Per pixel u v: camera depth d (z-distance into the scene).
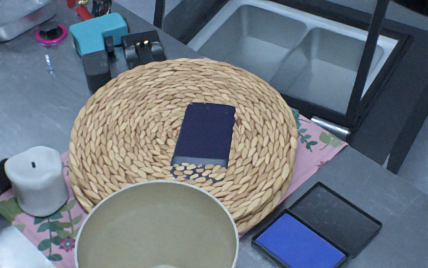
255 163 0.922
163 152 0.937
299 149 0.995
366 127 1.762
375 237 0.885
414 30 2.044
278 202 0.909
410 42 1.994
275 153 0.931
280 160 0.925
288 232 0.876
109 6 1.200
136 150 0.940
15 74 1.124
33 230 0.901
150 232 0.840
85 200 0.910
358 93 1.639
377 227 0.894
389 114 1.794
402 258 0.862
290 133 0.957
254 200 0.878
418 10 2.643
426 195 0.933
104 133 0.965
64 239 0.890
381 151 1.703
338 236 0.885
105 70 1.067
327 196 0.932
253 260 0.864
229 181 0.902
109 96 1.017
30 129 1.034
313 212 0.913
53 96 1.085
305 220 0.904
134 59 1.130
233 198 0.882
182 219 0.832
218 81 1.031
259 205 0.877
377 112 1.800
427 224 0.899
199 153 0.931
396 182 0.950
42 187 0.873
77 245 0.738
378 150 1.705
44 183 0.872
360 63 1.608
